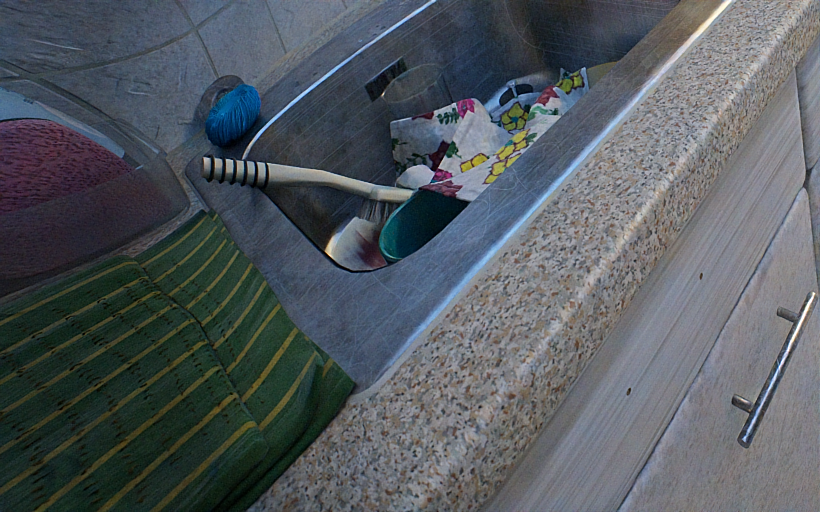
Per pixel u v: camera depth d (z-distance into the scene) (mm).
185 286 375
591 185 376
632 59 488
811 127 603
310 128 614
